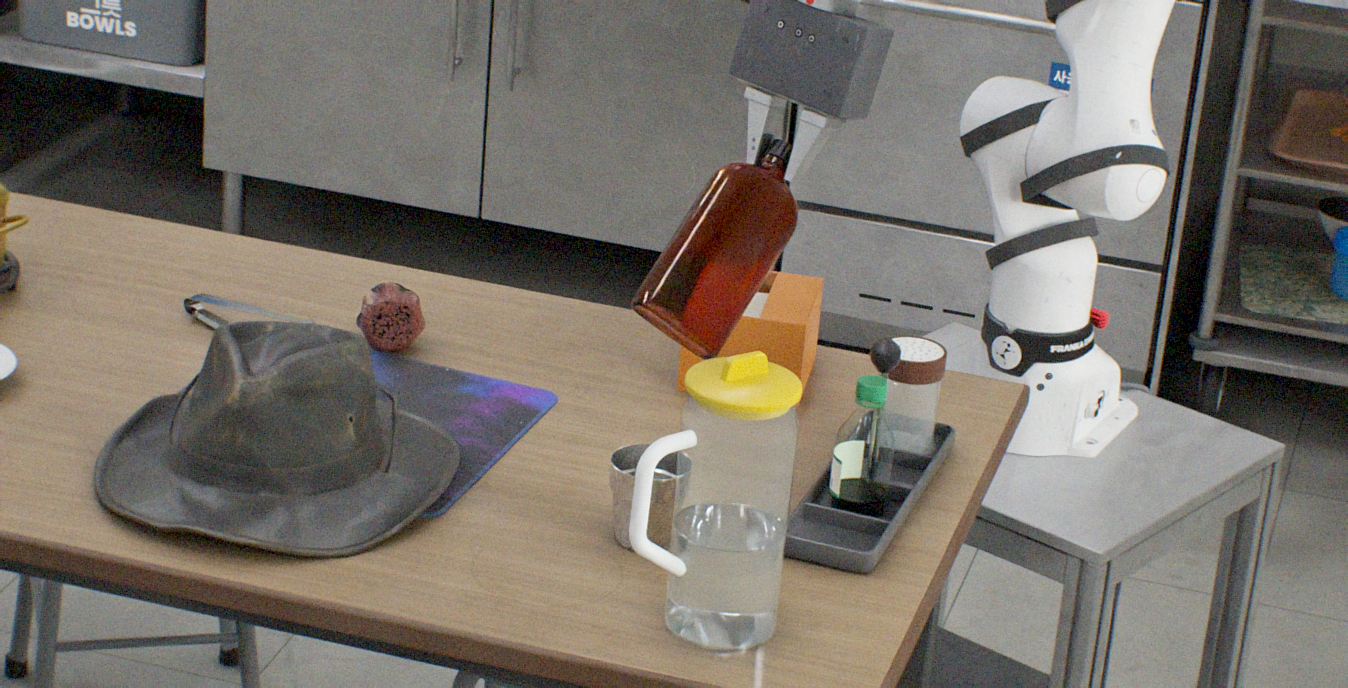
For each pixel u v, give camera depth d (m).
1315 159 4.804
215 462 2.794
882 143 4.916
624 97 4.997
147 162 5.711
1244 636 3.598
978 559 4.529
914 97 4.874
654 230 5.067
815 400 3.145
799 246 5.025
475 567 2.760
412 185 5.160
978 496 2.982
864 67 2.876
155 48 5.241
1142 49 3.299
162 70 5.228
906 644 2.700
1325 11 4.760
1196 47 4.723
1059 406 3.419
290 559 2.746
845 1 2.882
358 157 5.169
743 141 4.967
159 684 4.019
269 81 5.164
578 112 5.029
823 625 2.715
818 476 2.935
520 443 2.998
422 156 5.136
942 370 2.996
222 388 2.817
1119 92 3.285
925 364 2.977
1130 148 3.257
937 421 3.123
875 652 2.679
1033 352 3.394
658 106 4.986
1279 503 4.783
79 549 2.733
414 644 2.668
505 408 3.064
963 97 4.851
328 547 2.760
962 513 2.938
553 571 2.765
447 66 5.015
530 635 2.656
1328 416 5.099
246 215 5.514
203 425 2.803
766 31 2.914
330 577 2.722
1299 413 5.100
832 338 5.151
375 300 3.133
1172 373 5.208
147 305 3.226
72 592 4.221
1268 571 4.570
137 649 4.096
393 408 2.885
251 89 5.179
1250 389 5.174
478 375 3.130
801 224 5.009
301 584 2.706
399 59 5.083
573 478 2.938
